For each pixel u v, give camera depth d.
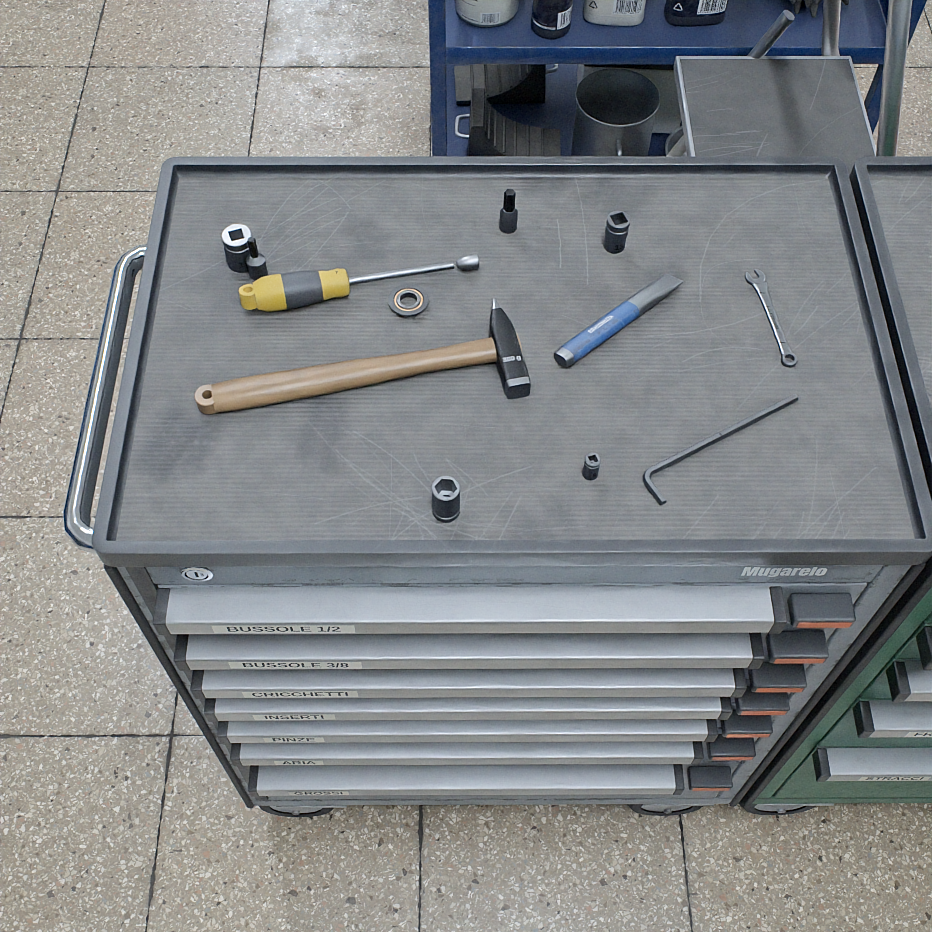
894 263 1.090
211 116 2.547
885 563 0.932
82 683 1.849
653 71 2.160
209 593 0.979
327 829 1.729
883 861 1.708
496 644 1.045
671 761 1.308
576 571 0.959
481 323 1.050
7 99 2.573
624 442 0.982
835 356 1.032
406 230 1.110
